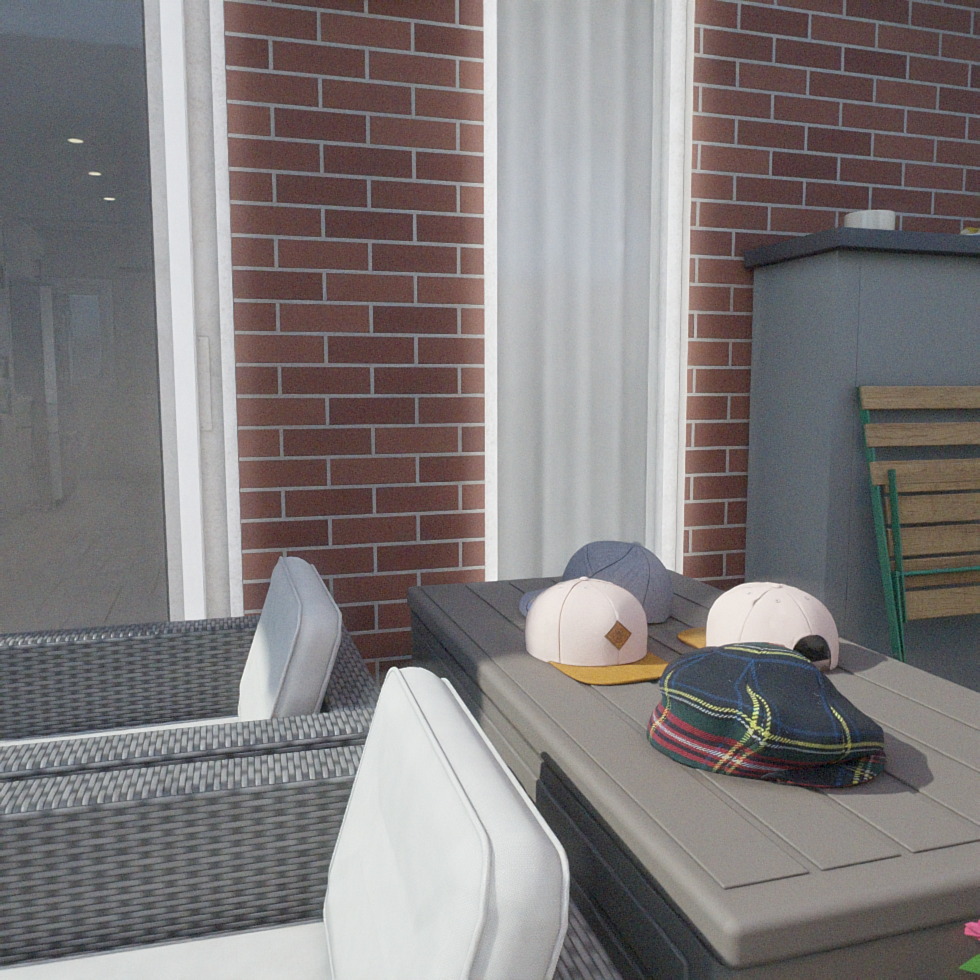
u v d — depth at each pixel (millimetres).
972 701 1094
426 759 752
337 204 1909
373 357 1967
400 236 1956
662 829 785
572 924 730
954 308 2020
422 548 2047
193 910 991
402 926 708
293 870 1017
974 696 1120
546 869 588
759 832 773
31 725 1569
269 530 1942
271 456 1926
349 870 904
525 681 1176
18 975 903
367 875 835
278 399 1918
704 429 2226
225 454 1908
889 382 1989
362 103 1901
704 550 2264
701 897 686
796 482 2083
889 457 2011
